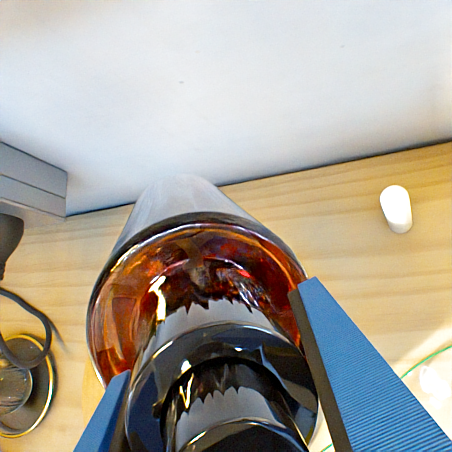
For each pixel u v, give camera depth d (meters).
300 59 0.285
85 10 0.235
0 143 0.366
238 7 0.239
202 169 0.449
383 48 0.279
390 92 0.329
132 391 0.053
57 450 0.492
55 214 0.412
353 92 0.326
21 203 0.378
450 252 0.386
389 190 0.337
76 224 0.549
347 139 0.401
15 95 0.307
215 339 0.053
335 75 0.304
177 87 0.308
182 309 0.060
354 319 0.404
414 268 0.394
